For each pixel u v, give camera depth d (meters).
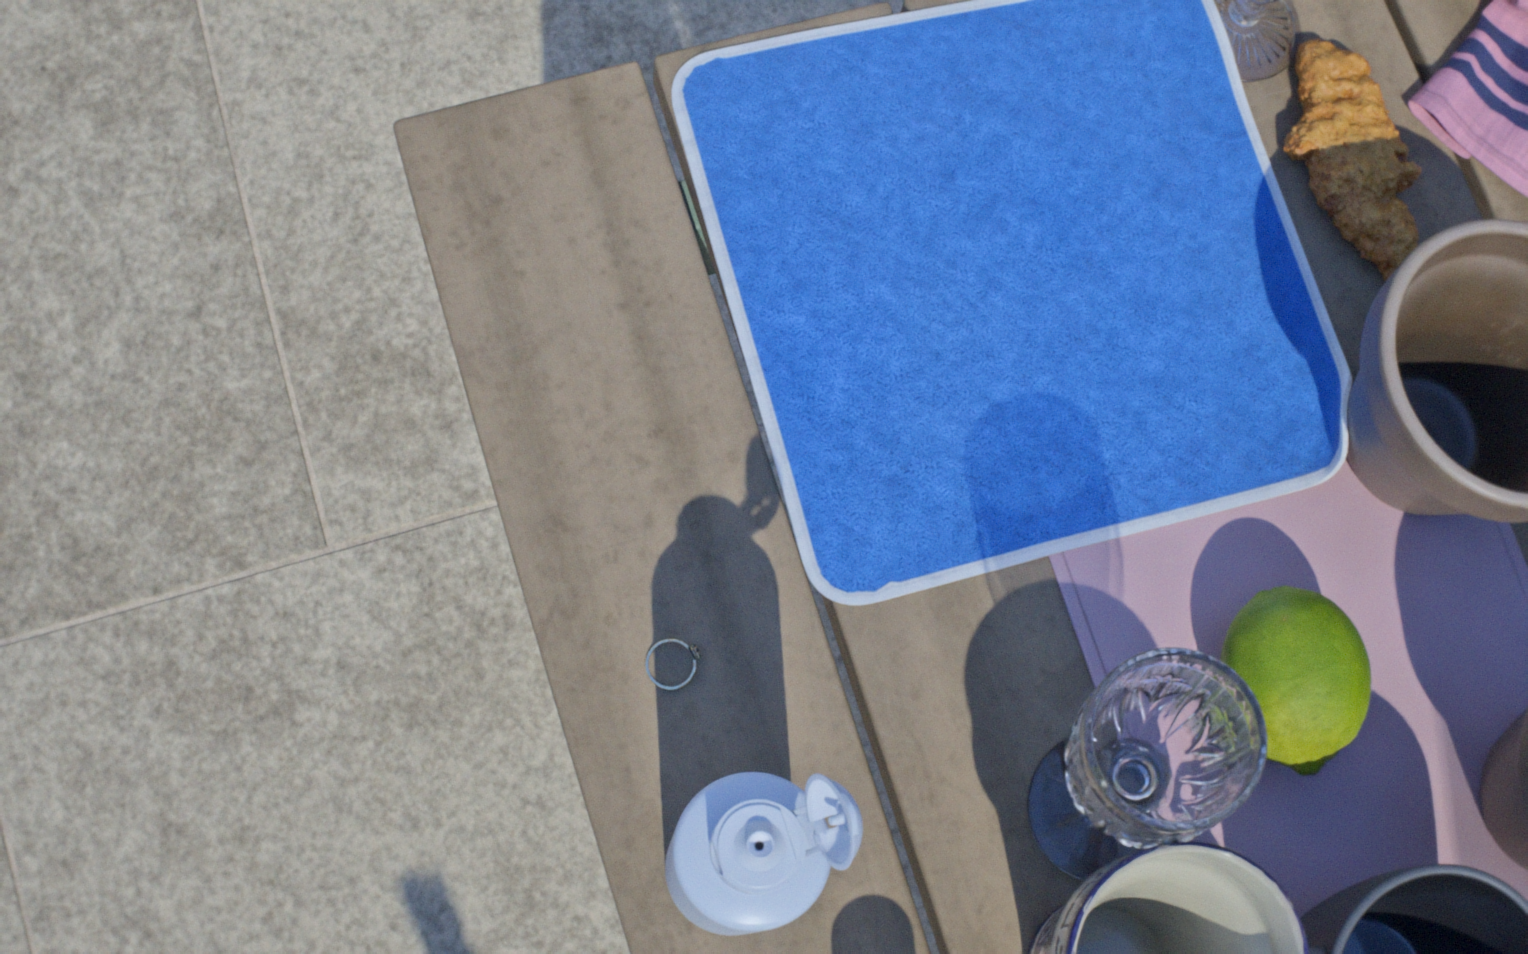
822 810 0.512
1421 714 0.683
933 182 0.726
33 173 1.469
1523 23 0.768
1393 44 0.770
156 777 1.343
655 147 0.721
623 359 0.694
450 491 1.428
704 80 0.729
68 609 1.371
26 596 1.371
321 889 1.332
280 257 1.469
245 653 1.376
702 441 0.688
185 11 1.524
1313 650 0.627
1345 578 0.696
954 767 0.663
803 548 0.679
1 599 1.368
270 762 1.355
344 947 1.322
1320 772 0.673
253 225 1.477
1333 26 0.769
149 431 1.418
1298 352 0.721
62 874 1.314
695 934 0.637
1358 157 0.726
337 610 1.393
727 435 0.690
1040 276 0.719
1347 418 0.693
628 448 0.685
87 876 1.316
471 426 1.445
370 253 1.478
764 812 0.512
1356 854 0.665
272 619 1.386
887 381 0.700
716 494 0.683
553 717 1.386
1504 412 0.698
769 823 0.511
